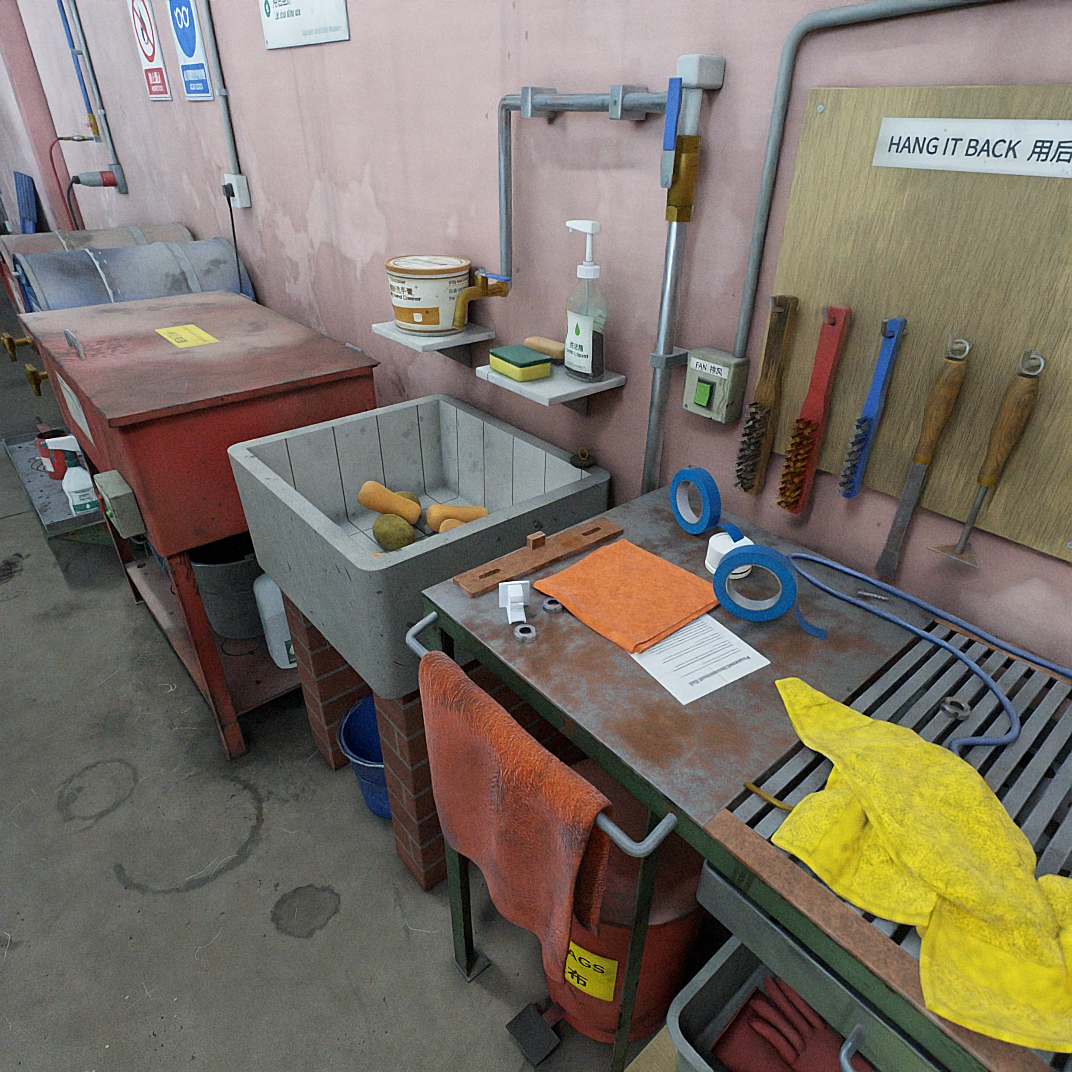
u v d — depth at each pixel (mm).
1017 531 772
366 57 1417
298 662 1597
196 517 1394
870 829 558
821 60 777
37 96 3642
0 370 4193
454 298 1319
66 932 1347
